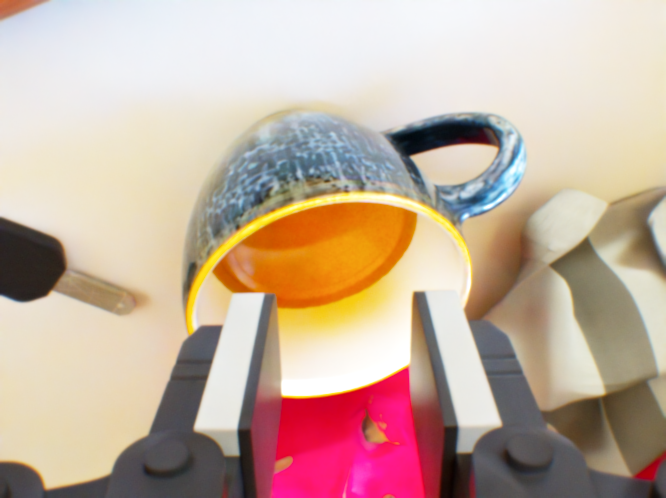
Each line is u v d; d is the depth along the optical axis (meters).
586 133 0.203
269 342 0.100
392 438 0.193
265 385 0.094
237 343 0.095
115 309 0.208
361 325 0.183
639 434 0.249
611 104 0.197
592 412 0.280
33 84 0.157
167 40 0.157
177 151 0.179
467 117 0.157
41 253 0.186
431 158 0.198
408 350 0.172
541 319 0.224
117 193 0.184
